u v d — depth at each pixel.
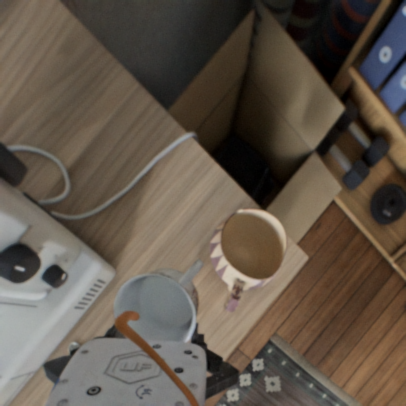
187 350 0.209
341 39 0.848
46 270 0.307
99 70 0.408
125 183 0.435
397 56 0.681
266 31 0.735
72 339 0.453
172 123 0.436
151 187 0.443
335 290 1.325
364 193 1.204
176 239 0.461
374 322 1.389
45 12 0.387
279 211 0.933
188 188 0.454
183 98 0.697
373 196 1.199
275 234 0.422
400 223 1.255
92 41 0.402
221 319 0.494
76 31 0.396
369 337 1.395
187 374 0.184
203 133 0.905
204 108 0.803
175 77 0.804
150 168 0.439
